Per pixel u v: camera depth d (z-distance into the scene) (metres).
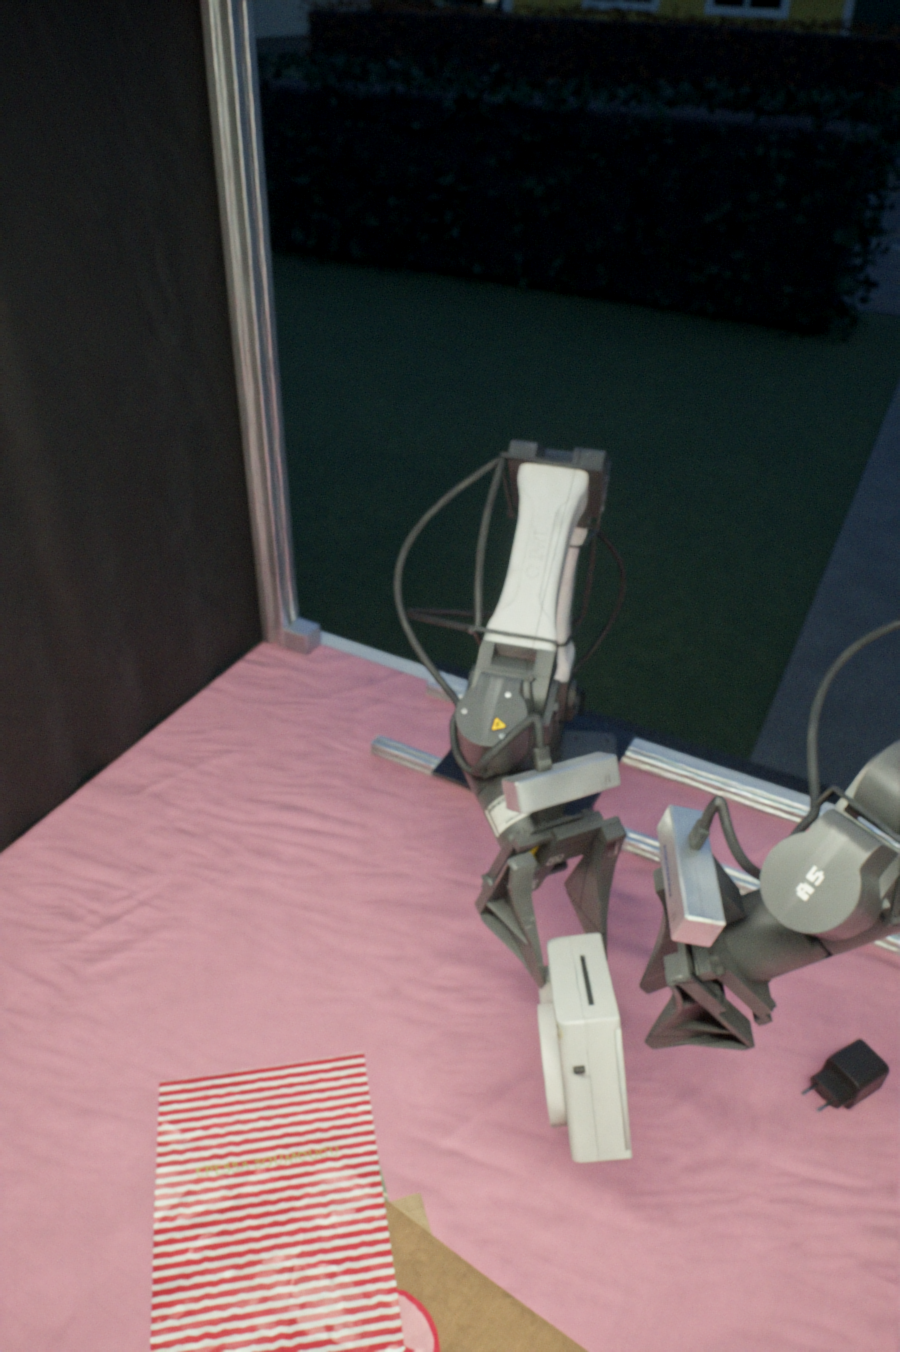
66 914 1.047
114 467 1.106
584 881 0.812
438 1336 0.722
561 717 1.136
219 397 1.233
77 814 1.170
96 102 0.929
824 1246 0.781
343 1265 0.760
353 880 1.096
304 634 1.426
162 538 1.212
